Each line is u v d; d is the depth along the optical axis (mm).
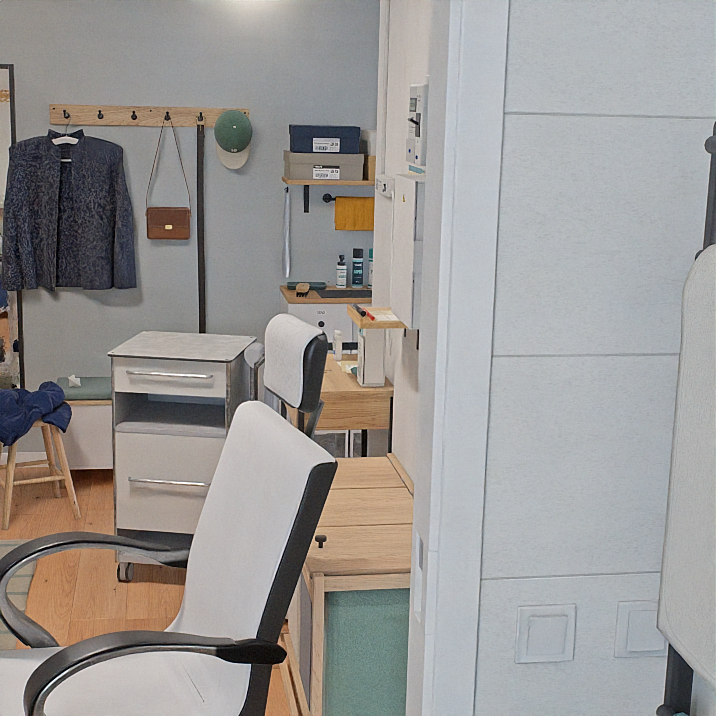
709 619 1375
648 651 1645
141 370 4280
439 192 1486
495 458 1553
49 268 5521
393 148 3934
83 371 5757
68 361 5735
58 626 4110
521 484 1566
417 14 3418
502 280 1502
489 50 1430
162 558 2917
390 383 3917
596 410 1561
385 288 4097
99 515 5178
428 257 1550
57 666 2274
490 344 1509
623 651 1639
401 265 3171
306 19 5574
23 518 5119
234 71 5572
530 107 1461
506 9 1423
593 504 1589
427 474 1569
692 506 1415
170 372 4267
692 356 1413
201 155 5577
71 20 5408
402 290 3162
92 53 5453
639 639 1633
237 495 2717
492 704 1629
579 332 1534
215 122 5588
